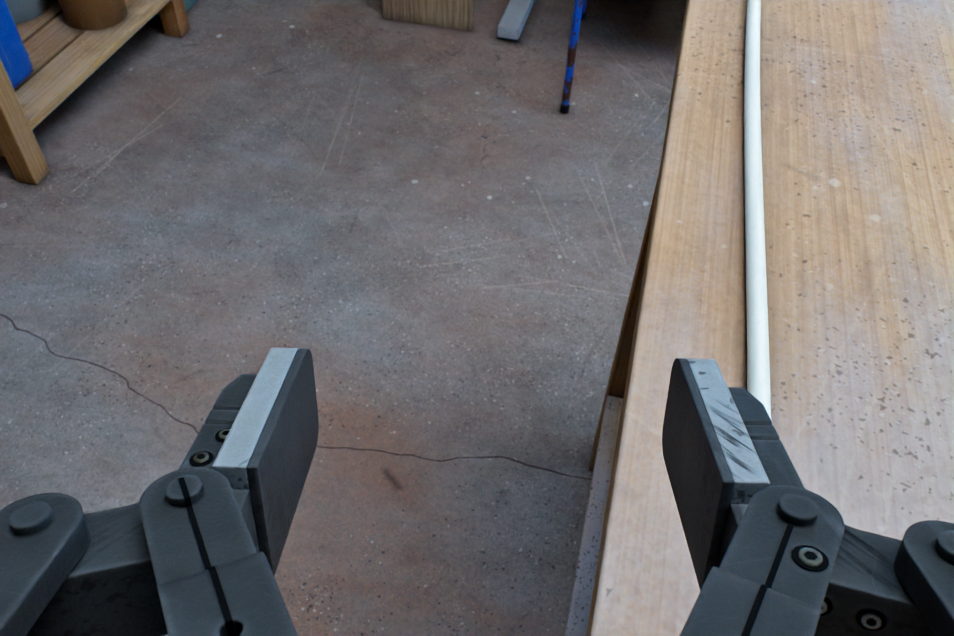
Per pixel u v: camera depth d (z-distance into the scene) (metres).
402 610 1.115
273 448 0.125
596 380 1.395
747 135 0.390
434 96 1.969
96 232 1.610
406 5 2.170
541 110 1.941
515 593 1.136
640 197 1.731
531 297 1.524
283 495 0.132
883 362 0.305
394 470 1.264
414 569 1.156
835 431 0.283
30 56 1.812
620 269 1.581
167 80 1.983
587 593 0.929
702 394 0.135
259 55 2.072
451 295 1.522
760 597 0.089
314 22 2.192
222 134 1.841
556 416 1.342
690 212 0.360
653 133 1.890
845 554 0.109
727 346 0.308
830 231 0.354
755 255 0.331
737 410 0.131
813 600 0.095
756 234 0.339
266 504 0.122
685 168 0.381
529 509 1.225
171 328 1.448
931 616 0.097
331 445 1.292
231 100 1.933
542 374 1.401
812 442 0.279
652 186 1.757
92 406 1.329
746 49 0.446
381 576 1.148
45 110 1.686
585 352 1.437
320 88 1.978
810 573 0.099
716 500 0.119
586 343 1.451
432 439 1.305
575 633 0.898
